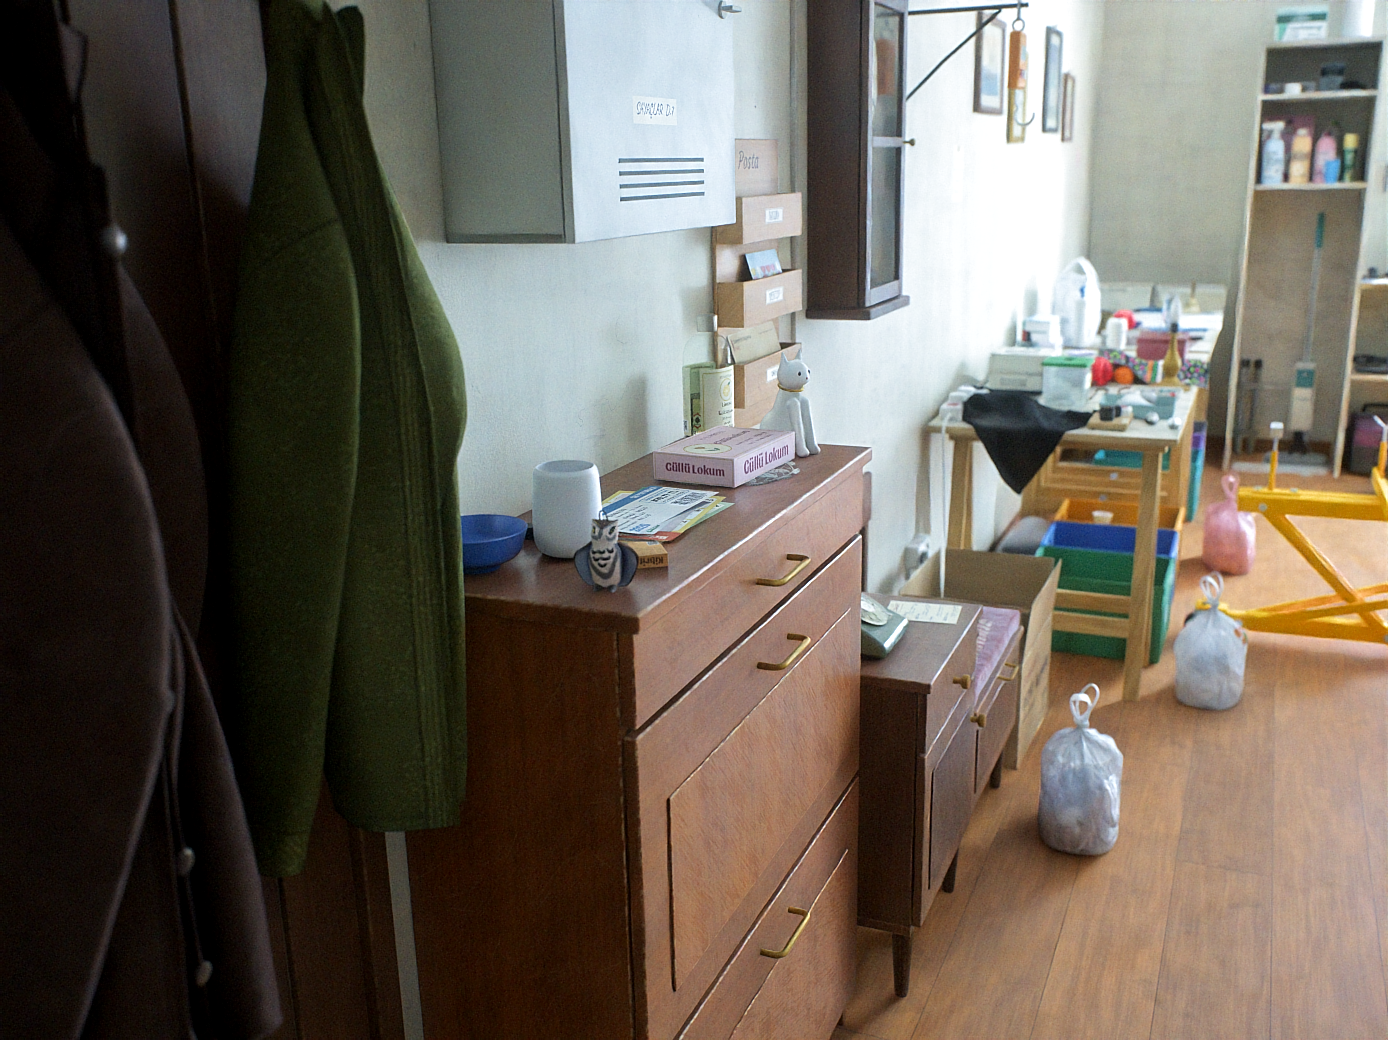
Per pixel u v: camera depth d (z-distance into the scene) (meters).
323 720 1.155
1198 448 5.581
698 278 2.123
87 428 0.814
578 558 1.362
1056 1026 2.265
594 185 1.427
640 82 1.506
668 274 2.016
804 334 2.638
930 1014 2.305
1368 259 6.150
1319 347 6.317
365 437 1.139
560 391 1.736
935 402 3.765
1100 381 4.139
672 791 1.424
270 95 1.070
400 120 1.371
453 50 1.397
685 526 1.566
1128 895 2.661
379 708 1.191
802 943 1.925
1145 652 3.822
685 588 1.376
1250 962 2.431
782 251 2.476
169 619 0.857
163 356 0.975
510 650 1.359
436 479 1.163
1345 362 5.993
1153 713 3.527
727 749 1.562
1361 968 2.405
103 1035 0.904
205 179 1.113
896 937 2.317
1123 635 3.597
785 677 1.741
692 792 1.470
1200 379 4.179
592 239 1.433
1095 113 6.388
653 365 1.995
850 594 2.008
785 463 1.907
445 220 1.457
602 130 1.432
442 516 1.259
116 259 0.816
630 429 1.941
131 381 0.840
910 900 2.267
